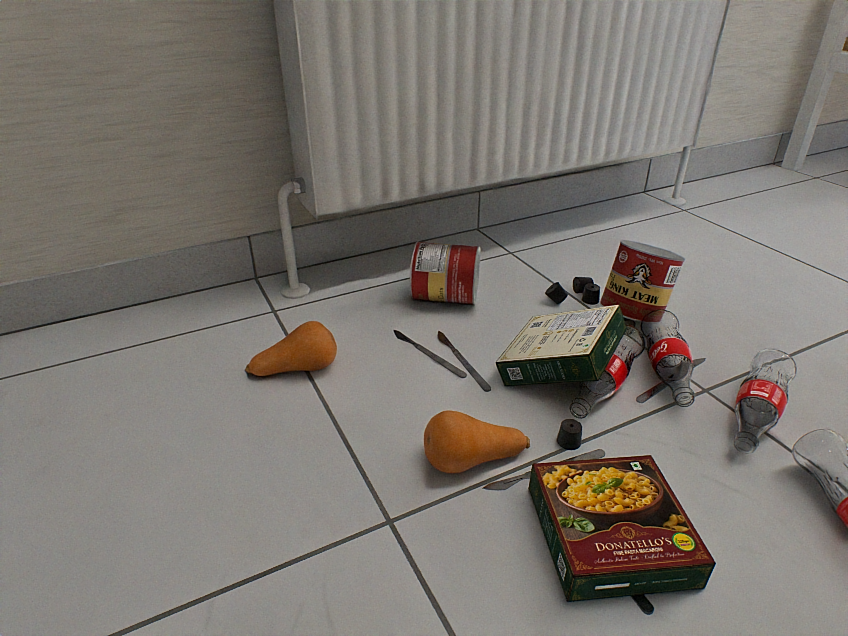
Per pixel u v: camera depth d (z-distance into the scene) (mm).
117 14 769
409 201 1105
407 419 724
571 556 516
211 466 661
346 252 1084
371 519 599
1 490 633
